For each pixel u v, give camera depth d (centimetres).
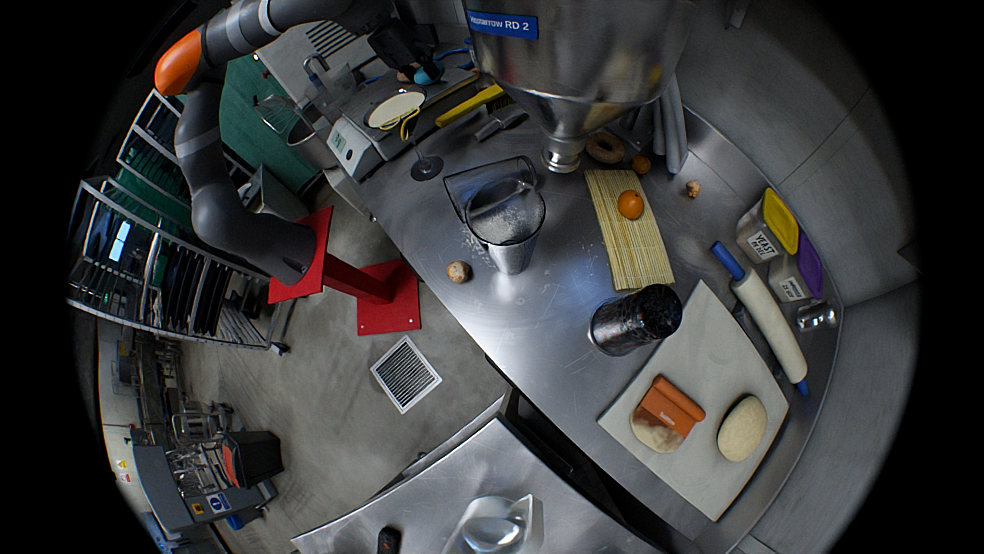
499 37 12.8
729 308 32.4
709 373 28.8
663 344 31.6
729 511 17.9
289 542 82.1
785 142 18.8
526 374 34.7
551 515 25.8
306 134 101.4
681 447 26.2
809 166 15.8
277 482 104.6
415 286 134.6
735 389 26.8
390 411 117.7
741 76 18.2
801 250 21.3
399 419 116.0
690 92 31.6
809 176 16.9
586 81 14.1
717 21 12.6
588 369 33.8
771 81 13.0
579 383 33.4
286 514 94.2
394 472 106.9
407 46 29.6
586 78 13.8
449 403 116.3
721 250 30.3
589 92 15.1
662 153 39.7
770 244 26.4
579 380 33.5
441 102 45.0
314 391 125.0
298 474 107.4
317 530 25.7
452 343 124.8
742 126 26.4
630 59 11.1
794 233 22.7
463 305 38.7
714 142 34.9
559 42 11.3
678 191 39.9
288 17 11.7
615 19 8.1
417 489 29.1
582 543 23.0
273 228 51.9
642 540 21.1
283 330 140.3
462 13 52.7
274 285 67.7
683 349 30.8
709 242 36.3
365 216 155.5
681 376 29.7
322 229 70.4
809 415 15.1
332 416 119.4
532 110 22.2
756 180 30.6
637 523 36.8
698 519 20.8
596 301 36.4
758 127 22.9
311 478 106.5
